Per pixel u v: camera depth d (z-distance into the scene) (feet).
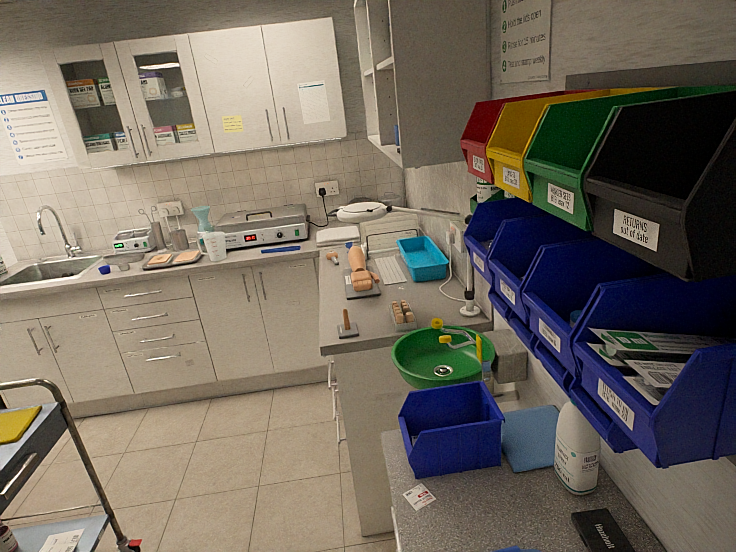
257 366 9.158
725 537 2.137
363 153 9.673
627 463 2.868
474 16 4.011
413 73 4.132
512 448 3.372
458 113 4.297
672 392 1.297
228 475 7.487
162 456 8.079
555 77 3.087
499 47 3.945
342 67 9.057
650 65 2.196
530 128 2.383
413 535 2.841
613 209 1.443
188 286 8.409
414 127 4.305
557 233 2.614
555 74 3.082
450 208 6.278
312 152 9.565
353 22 8.789
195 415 9.066
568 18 2.835
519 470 3.192
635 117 1.448
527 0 3.297
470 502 3.017
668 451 1.388
